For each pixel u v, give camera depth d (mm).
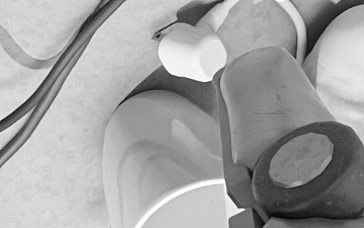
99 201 577
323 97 512
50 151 541
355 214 103
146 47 519
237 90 126
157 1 503
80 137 542
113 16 499
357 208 103
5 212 558
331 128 108
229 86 128
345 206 102
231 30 531
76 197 569
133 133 493
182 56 485
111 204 482
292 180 104
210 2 514
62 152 545
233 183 114
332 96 509
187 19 516
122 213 464
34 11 482
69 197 567
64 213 574
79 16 493
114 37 508
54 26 491
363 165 103
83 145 546
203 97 554
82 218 582
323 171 103
